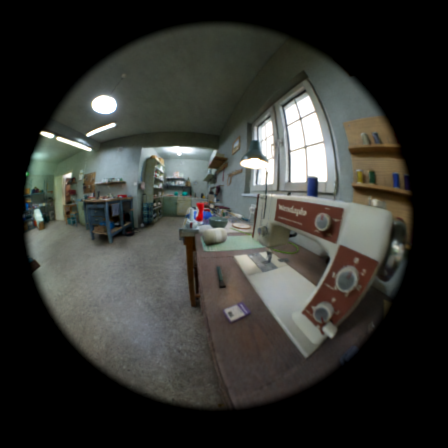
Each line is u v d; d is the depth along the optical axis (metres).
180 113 1.552
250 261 0.355
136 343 0.253
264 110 0.755
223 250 0.435
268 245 0.274
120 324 0.334
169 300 0.784
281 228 0.271
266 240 0.278
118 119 1.109
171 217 4.246
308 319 0.091
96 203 1.257
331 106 0.145
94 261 0.845
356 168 0.162
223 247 0.461
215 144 2.626
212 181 3.351
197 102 1.266
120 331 0.275
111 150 1.872
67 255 0.533
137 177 2.322
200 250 0.421
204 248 0.437
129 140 1.991
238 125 1.313
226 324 0.135
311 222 0.146
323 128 0.284
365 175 0.128
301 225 0.167
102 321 0.246
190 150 3.435
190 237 0.635
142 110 1.164
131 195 2.306
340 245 0.084
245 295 0.210
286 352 0.056
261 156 0.412
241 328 0.125
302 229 0.164
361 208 0.057
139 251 1.511
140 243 1.784
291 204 0.194
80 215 1.651
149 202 2.943
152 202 2.967
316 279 0.219
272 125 0.701
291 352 0.052
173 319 0.590
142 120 1.489
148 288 0.854
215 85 0.860
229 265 0.335
